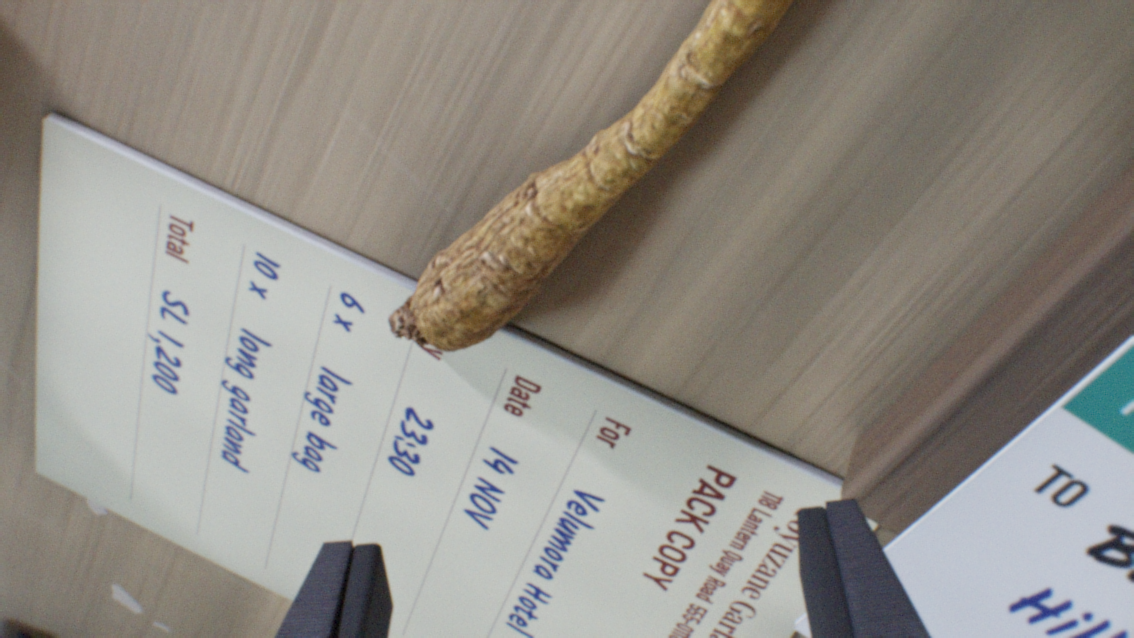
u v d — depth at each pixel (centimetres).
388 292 21.6
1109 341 16.7
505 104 18.9
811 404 20.6
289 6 19.0
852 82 17.1
